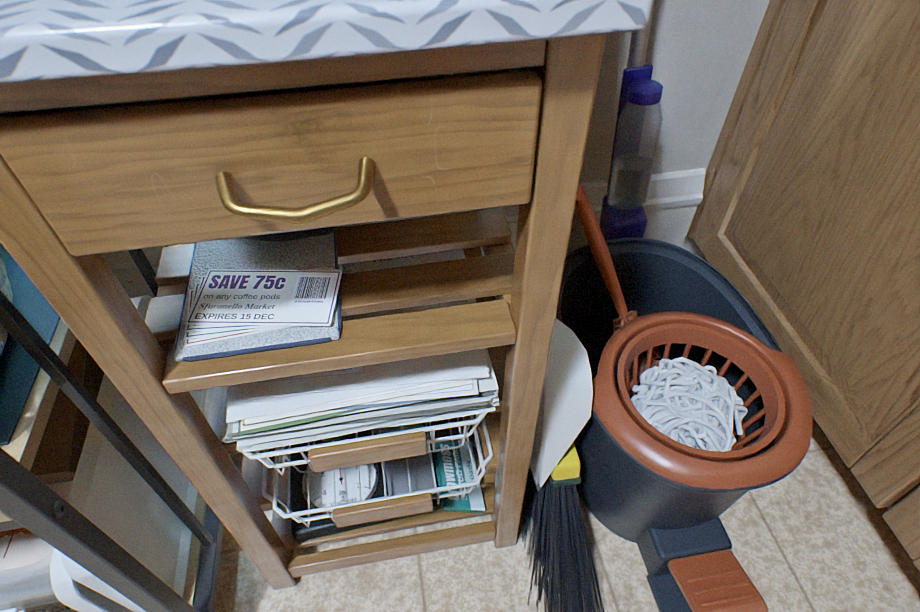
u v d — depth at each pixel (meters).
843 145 0.720
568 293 0.878
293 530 0.752
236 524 0.623
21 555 0.636
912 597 0.778
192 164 0.303
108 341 0.393
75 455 0.660
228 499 0.580
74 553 0.459
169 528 0.716
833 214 0.750
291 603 0.778
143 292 0.914
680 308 0.903
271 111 0.289
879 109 0.664
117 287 0.389
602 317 0.969
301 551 0.823
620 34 0.812
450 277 0.508
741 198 0.944
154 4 0.248
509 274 0.509
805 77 0.767
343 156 0.314
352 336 0.464
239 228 0.337
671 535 0.758
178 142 0.293
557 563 0.718
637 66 0.773
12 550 0.639
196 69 0.254
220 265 0.512
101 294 0.366
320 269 0.504
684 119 0.935
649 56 0.844
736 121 0.926
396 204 0.343
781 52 0.802
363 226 0.555
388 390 0.537
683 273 0.869
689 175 1.010
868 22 0.665
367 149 0.313
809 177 0.782
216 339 0.455
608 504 0.785
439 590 0.786
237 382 0.451
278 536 0.725
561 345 0.659
